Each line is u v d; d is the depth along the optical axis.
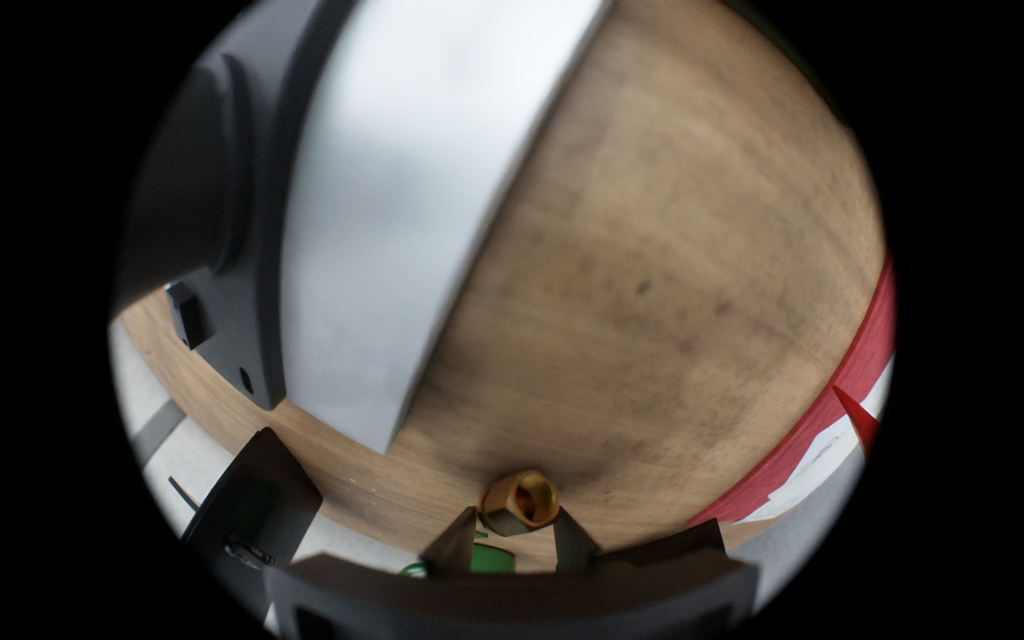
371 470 0.143
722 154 0.052
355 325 0.070
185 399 0.196
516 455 0.114
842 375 0.070
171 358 0.155
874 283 0.050
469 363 0.092
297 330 0.075
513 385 0.094
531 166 0.062
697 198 0.059
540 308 0.080
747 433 0.096
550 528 0.153
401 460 0.130
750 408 0.089
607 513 0.136
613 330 0.080
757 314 0.070
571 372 0.089
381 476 0.144
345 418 0.092
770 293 0.066
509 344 0.087
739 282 0.067
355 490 0.166
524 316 0.081
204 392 0.159
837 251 0.053
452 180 0.051
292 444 0.152
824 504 0.129
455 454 0.119
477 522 0.118
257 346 0.068
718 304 0.071
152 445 0.151
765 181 0.052
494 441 0.110
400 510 0.169
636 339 0.080
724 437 0.098
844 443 0.092
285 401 0.125
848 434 0.087
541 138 0.059
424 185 0.052
